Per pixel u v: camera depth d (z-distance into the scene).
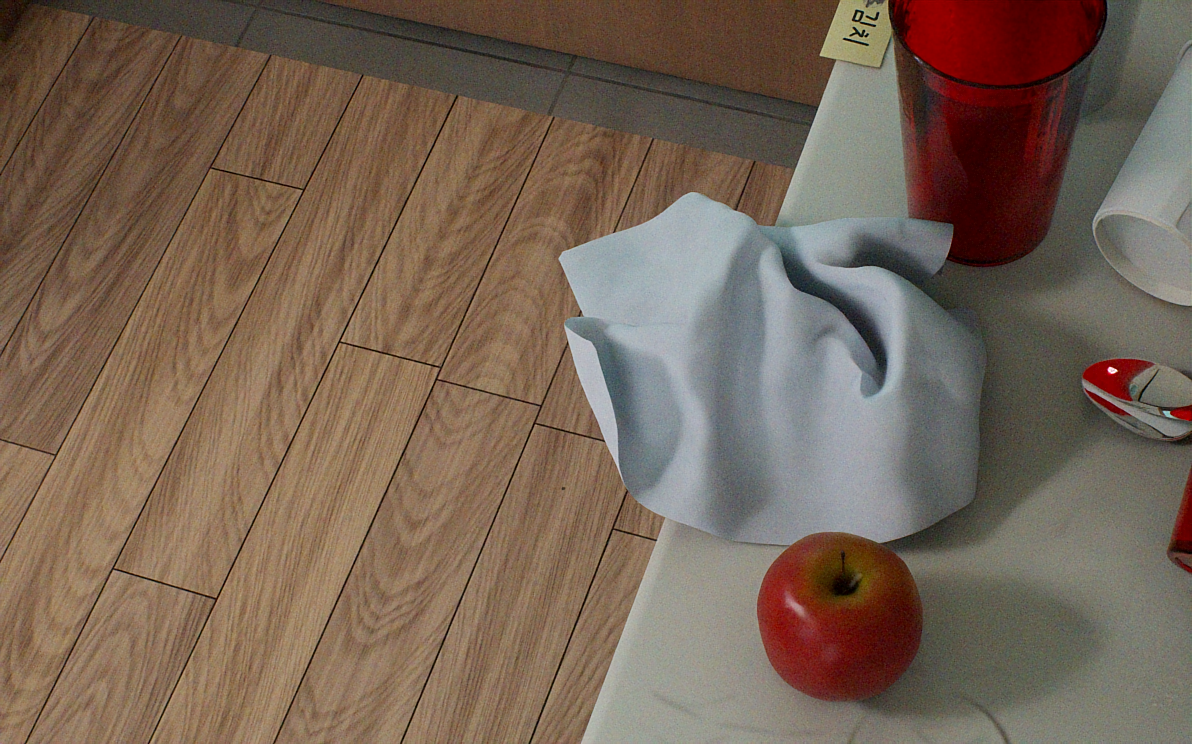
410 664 1.692
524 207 1.917
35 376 1.863
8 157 1.994
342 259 1.903
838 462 0.906
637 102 1.970
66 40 2.065
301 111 1.995
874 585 0.830
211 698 1.690
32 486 1.805
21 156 1.994
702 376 0.899
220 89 2.017
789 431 0.913
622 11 1.921
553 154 1.946
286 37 2.044
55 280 1.916
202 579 1.746
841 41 1.045
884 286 0.902
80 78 2.038
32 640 1.728
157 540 1.768
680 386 0.900
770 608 0.839
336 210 1.932
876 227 0.925
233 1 2.074
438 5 1.998
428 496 1.771
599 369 0.888
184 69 2.033
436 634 1.704
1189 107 0.926
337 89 2.006
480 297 1.870
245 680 1.696
